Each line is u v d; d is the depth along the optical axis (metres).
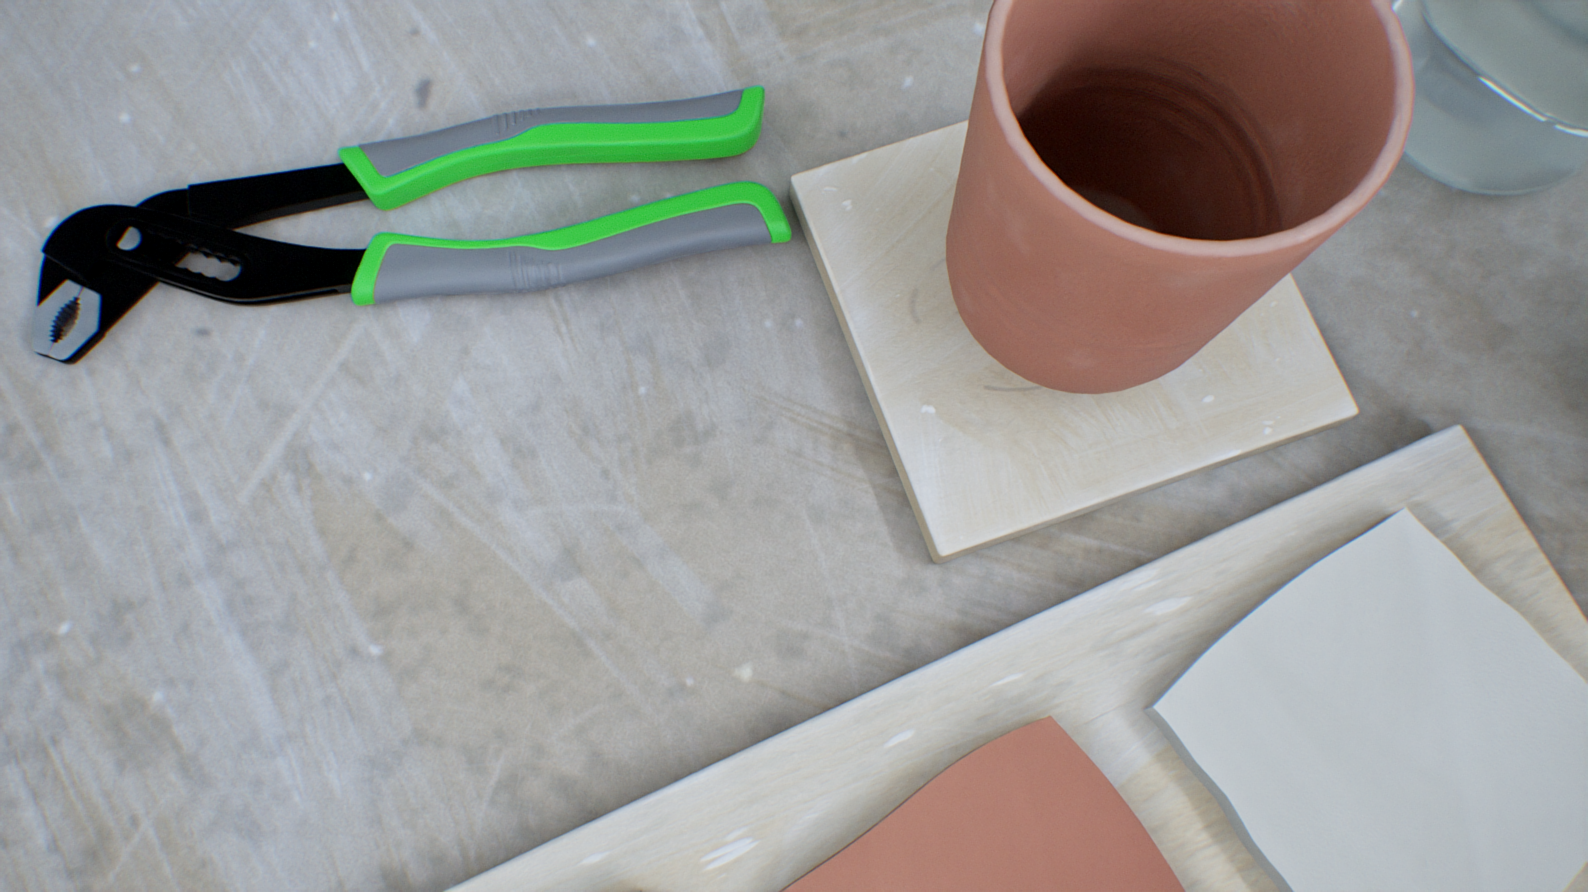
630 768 0.352
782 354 0.385
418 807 0.347
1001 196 0.287
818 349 0.386
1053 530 0.373
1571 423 0.386
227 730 0.351
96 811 0.345
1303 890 0.328
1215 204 0.356
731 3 0.417
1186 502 0.376
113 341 0.380
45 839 0.343
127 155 0.396
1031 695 0.348
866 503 0.374
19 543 0.363
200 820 0.345
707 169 0.401
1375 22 0.280
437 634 0.360
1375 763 0.337
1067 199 0.265
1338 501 0.365
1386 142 0.270
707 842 0.335
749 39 0.414
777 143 0.404
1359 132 0.286
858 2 0.418
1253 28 0.310
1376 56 0.281
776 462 0.376
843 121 0.407
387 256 0.376
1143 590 0.357
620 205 0.397
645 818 0.337
